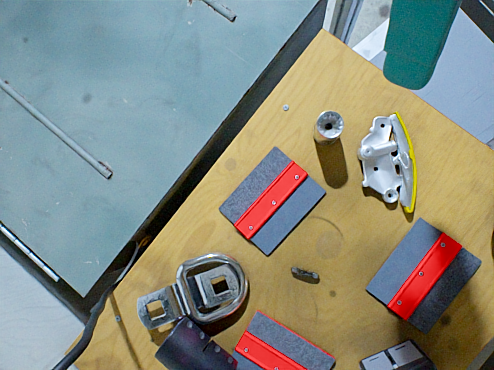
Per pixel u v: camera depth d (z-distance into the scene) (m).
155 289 0.432
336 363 0.405
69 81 0.453
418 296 0.393
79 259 0.438
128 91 0.444
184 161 0.431
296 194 0.416
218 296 0.404
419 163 0.408
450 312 0.395
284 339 0.407
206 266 0.427
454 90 1.034
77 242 0.439
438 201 0.404
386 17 1.317
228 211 0.425
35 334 0.442
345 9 0.728
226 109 0.430
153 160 0.436
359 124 0.418
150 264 0.434
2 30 0.468
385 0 1.321
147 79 0.443
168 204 0.505
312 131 0.423
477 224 0.398
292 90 0.429
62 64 0.456
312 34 0.541
